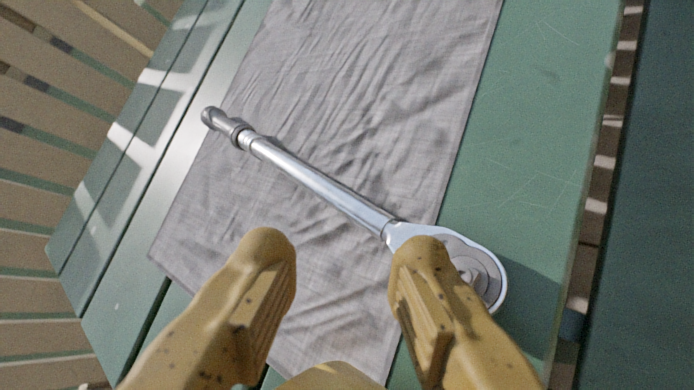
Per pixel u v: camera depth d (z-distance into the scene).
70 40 0.739
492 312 0.108
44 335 0.809
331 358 0.151
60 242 0.450
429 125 0.170
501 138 0.146
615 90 0.750
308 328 0.164
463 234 0.139
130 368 0.249
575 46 0.143
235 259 0.090
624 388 0.282
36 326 0.792
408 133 0.176
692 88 0.336
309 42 0.272
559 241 0.119
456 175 0.152
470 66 0.170
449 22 0.190
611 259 0.321
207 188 0.275
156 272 0.271
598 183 0.699
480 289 0.111
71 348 0.866
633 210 0.326
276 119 0.255
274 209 0.215
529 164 0.135
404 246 0.094
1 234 0.707
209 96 0.349
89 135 0.807
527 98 0.146
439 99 0.173
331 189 0.168
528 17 0.162
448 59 0.180
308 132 0.226
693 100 0.332
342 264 0.168
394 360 0.135
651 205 0.320
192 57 0.430
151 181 0.360
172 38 0.524
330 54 0.247
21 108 0.694
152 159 0.372
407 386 0.129
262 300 0.072
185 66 0.432
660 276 0.297
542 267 0.118
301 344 0.163
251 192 0.237
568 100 0.136
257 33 0.339
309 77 0.251
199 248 0.247
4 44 0.653
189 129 0.345
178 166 0.326
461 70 0.172
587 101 0.131
